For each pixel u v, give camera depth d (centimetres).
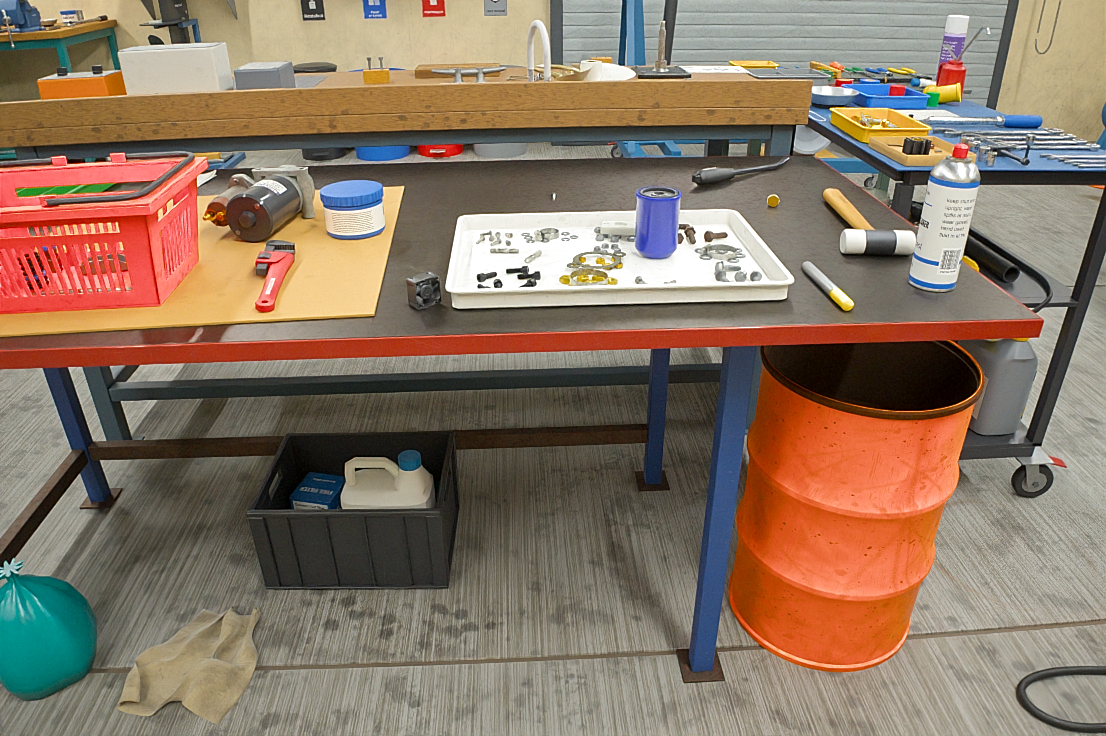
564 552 180.6
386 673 150.5
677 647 155.6
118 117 172.0
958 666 149.6
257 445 191.0
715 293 105.5
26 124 171.4
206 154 496.7
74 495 199.7
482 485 203.2
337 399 241.9
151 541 184.1
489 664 152.4
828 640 146.3
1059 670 145.9
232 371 258.4
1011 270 180.0
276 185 131.0
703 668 149.0
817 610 143.8
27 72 504.7
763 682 147.7
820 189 154.7
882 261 119.8
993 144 164.3
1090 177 155.1
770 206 144.7
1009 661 150.2
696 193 152.3
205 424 229.8
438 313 104.0
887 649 150.3
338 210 126.4
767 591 149.9
